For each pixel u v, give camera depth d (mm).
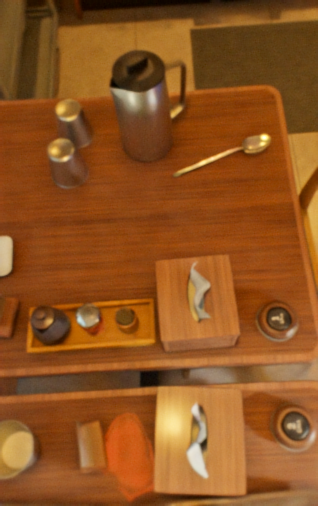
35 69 1863
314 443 744
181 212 922
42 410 783
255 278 859
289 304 837
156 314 840
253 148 974
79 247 901
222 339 762
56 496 731
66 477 741
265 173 950
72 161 906
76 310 842
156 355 810
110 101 1043
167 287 772
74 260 890
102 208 934
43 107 1044
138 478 735
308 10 2141
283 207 917
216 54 2054
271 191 932
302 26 2096
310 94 1941
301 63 2011
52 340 783
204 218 915
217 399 697
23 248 905
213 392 701
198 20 2148
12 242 912
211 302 758
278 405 769
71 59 2086
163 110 864
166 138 935
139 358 809
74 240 908
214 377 1503
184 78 891
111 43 2115
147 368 804
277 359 799
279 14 2139
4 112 1043
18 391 1514
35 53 1897
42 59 1882
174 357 807
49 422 774
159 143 929
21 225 926
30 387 1518
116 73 814
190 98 1037
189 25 2138
